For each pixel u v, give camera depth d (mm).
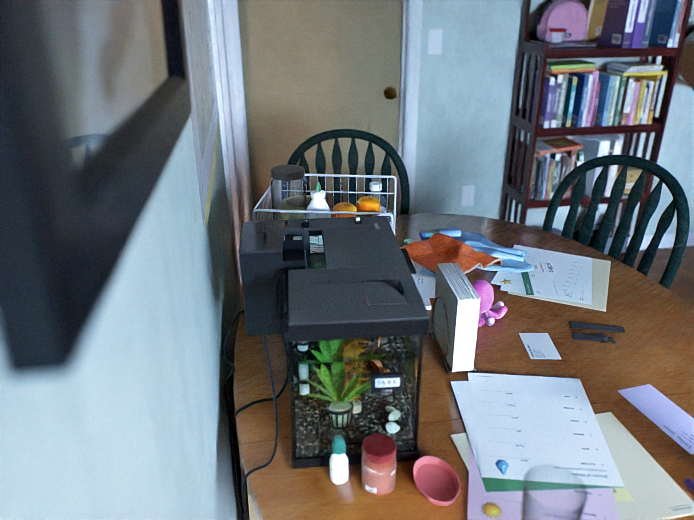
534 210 3381
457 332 1143
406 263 1026
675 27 2789
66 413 297
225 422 1312
